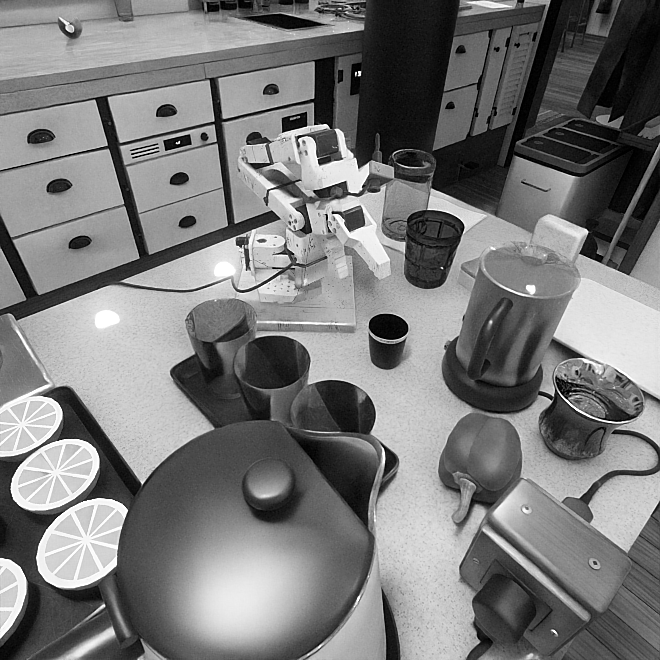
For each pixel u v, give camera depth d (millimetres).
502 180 3035
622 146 2057
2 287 1456
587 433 462
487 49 2503
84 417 519
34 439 460
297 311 652
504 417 546
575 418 456
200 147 1668
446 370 572
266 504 202
